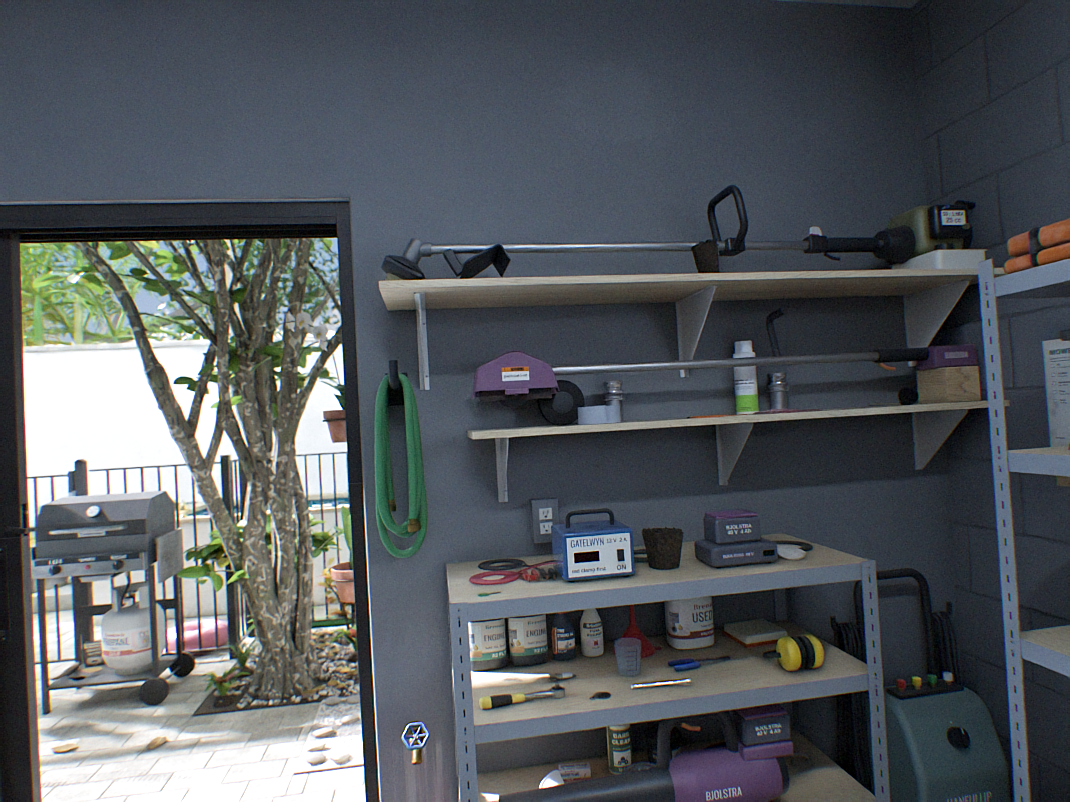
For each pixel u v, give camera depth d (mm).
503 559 1819
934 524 2080
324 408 6523
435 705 1819
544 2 1943
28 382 6111
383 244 1843
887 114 2108
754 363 1858
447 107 1886
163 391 3081
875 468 2054
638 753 1878
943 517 2086
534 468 1886
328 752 2822
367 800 1809
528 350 1896
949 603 1980
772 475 1999
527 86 1925
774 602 1981
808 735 1987
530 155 1919
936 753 1716
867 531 2042
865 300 2070
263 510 3377
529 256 1907
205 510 6152
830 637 2010
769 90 2046
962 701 1794
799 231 2044
